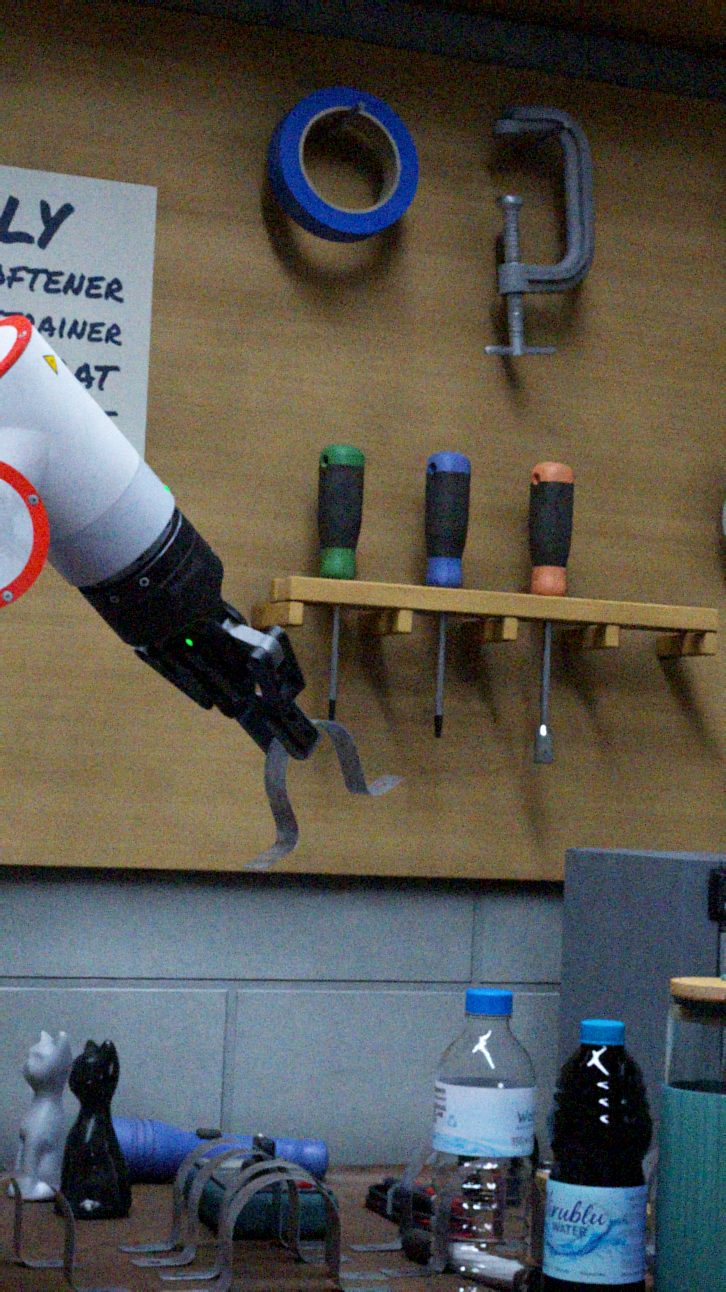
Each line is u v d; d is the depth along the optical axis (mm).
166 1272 1521
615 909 1854
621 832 2069
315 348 1977
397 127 1950
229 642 1503
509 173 2048
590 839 2058
